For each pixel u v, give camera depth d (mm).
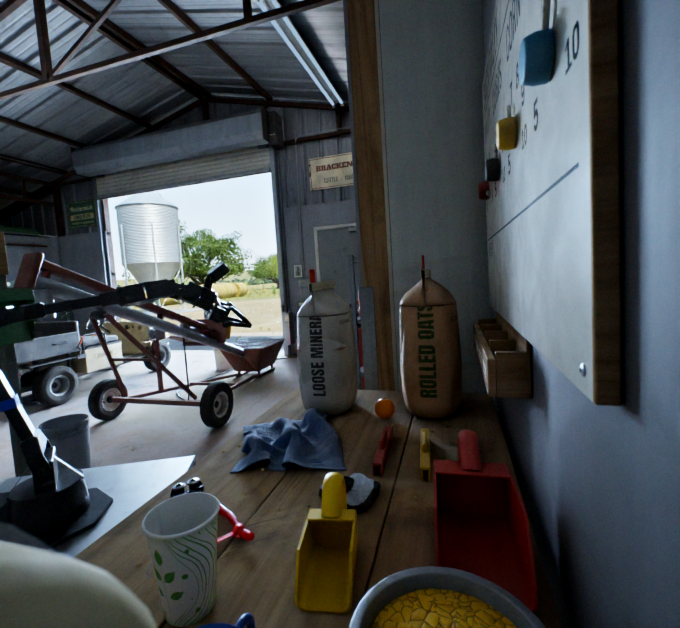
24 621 65
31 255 2504
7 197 6768
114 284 7457
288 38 4287
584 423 341
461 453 533
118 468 1002
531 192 430
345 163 5881
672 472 202
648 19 207
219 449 831
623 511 266
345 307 996
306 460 751
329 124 5916
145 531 392
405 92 1154
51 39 4666
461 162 1126
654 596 227
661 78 197
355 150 1217
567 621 425
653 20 202
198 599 405
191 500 458
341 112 5843
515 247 554
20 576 68
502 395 578
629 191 237
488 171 690
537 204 403
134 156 6402
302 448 779
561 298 328
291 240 6181
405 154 1171
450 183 1140
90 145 6767
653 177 209
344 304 1007
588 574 347
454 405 904
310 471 711
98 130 6620
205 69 5511
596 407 309
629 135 234
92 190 7433
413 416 953
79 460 2651
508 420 860
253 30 4240
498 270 771
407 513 569
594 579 331
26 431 745
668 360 202
